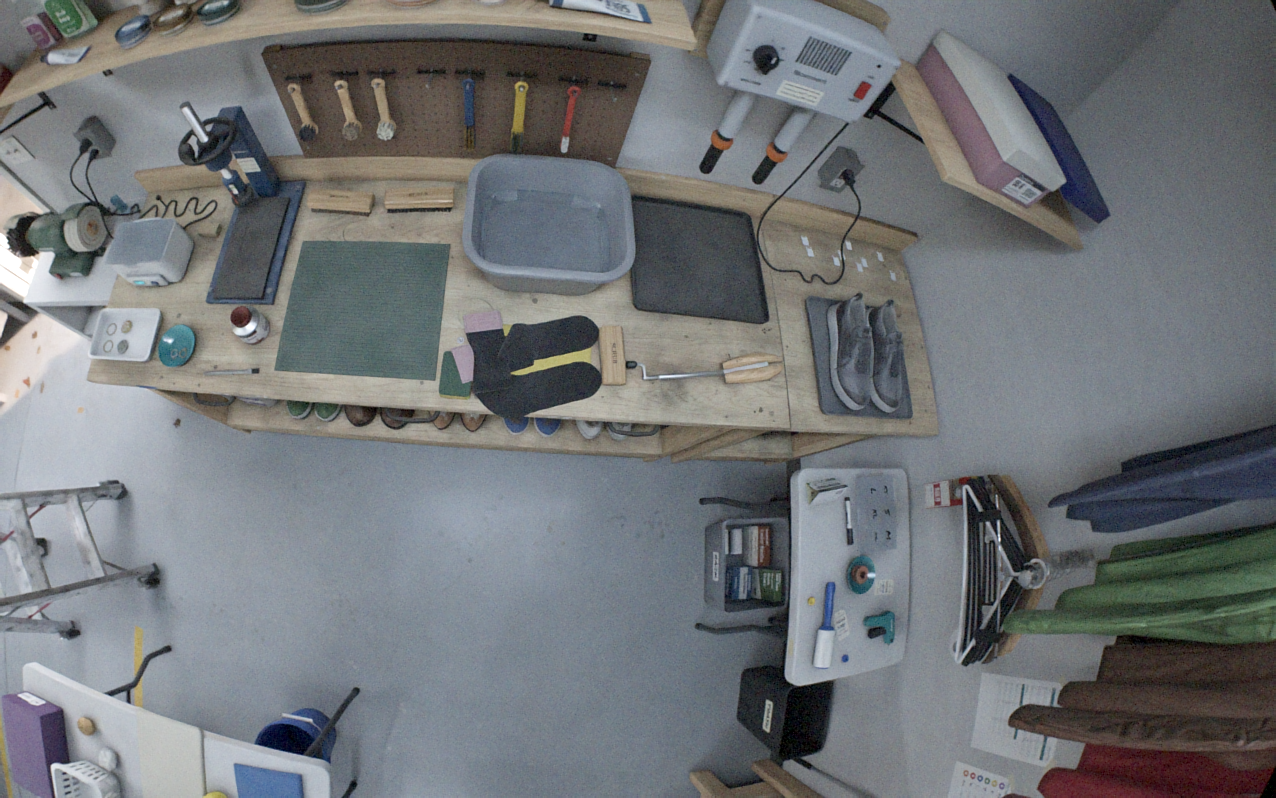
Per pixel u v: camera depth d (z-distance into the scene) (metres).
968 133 0.509
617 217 1.023
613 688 1.638
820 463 1.650
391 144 1.040
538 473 1.872
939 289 1.056
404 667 1.656
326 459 1.873
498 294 1.088
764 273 1.123
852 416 1.012
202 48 0.750
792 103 0.655
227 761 0.912
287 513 1.809
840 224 1.123
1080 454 0.560
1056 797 0.197
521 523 1.818
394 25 0.746
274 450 1.878
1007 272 0.791
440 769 1.538
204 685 1.592
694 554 1.785
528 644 1.689
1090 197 0.409
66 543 1.722
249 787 0.884
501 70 0.822
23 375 1.946
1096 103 0.397
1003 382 0.818
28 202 2.284
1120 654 0.240
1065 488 0.593
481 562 1.775
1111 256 0.459
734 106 0.727
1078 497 0.280
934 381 1.082
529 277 0.946
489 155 1.067
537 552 1.788
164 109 0.899
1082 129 0.463
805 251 1.149
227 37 0.560
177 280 1.080
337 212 1.140
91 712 0.912
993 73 0.473
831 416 1.020
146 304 1.077
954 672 0.805
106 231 1.102
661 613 1.721
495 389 0.998
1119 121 0.349
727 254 1.130
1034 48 0.414
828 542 1.088
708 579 1.711
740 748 1.545
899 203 1.001
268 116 0.965
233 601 1.702
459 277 1.099
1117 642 0.269
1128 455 0.424
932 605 0.962
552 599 1.738
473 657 1.673
